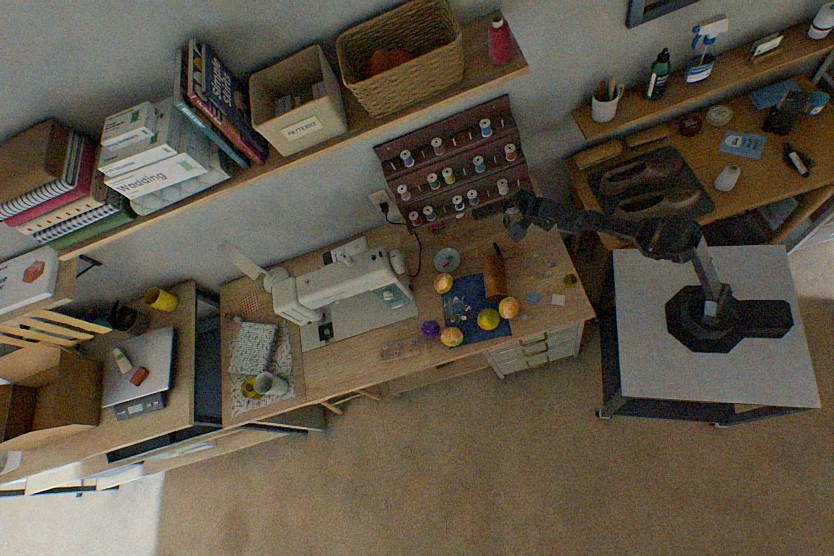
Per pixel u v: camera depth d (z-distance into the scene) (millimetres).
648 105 1350
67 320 1410
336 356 1589
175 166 1008
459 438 2076
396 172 1382
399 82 940
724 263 1300
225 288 1861
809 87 1465
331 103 955
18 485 2704
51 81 969
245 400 1625
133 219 1120
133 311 1758
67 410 1532
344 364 1568
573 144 1582
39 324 1394
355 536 2039
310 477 2206
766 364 1173
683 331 1253
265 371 1521
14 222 1042
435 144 1322
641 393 1231
